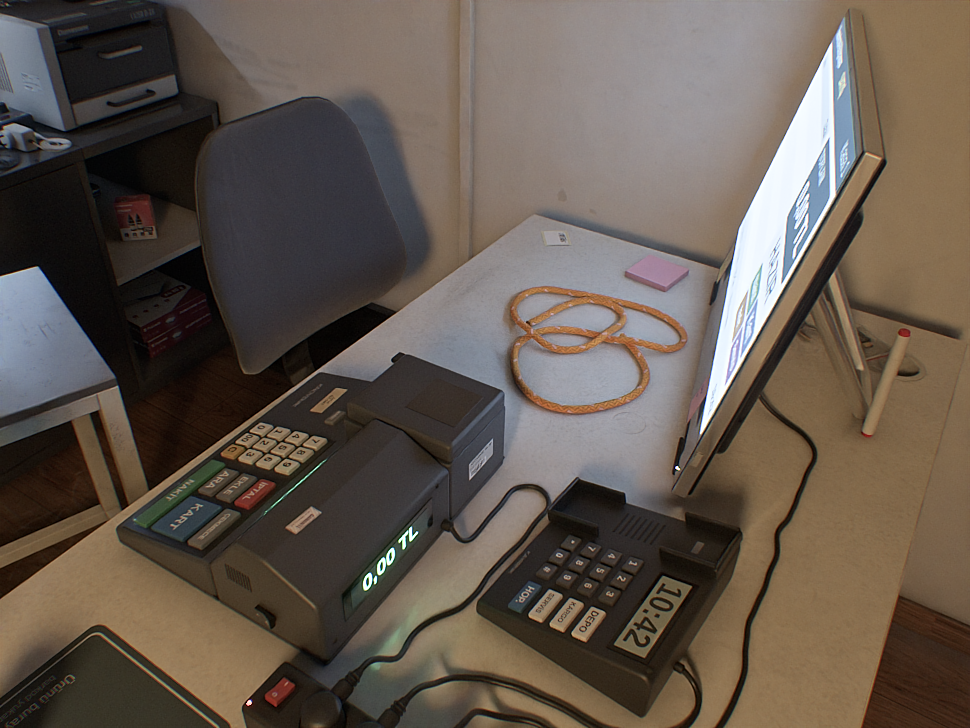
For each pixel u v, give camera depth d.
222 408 2.207
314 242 1.445
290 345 1.453
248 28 1.895
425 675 0.746
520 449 0.997
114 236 2.155
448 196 1.813
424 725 0.707
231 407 2.211
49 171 1.736
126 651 0.758
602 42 1.452
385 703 0.723
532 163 1.653
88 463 1.549
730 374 0.849
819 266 0.731
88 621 0.783
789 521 0.908
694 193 1.495
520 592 0.782
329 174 1.441
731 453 1.001
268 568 0.704
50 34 1.737
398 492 0.797
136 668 0.744
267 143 1.327
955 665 1.624
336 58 1.797
